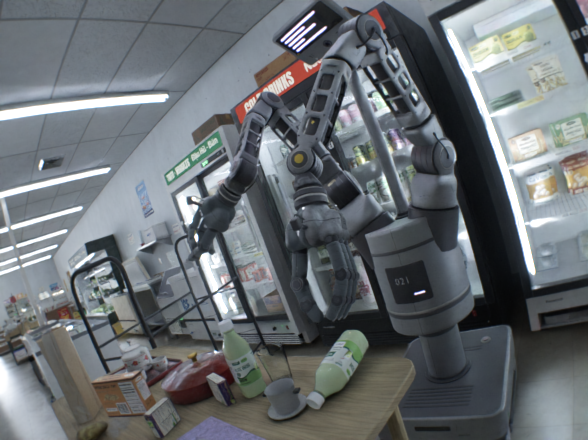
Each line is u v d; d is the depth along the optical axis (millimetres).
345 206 1325
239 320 3242
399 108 1039
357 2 2490
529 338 1582
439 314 1115
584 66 1078
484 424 921
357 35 874
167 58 3163
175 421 767
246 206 2749
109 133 4299
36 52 2074
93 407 945
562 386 1116
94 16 2069
